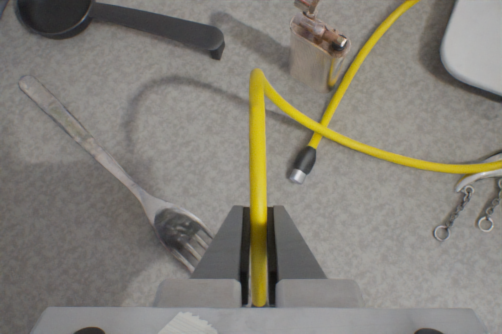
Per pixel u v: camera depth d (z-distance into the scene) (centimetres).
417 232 25.5
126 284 25.4
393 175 26.3
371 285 24.9
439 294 24.7
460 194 25.9
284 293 9.3
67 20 29.1
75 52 28.8
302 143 26.9
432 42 28.1
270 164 26.7
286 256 11.3
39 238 26.2
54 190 26.8
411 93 27.4
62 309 7.8
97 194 26.6
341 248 25.4
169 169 26.8
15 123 27.8
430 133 26.8
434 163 25.8
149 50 28.6
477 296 24.6
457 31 26.2
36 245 26.1
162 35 26.8
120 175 25.7
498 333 24.1
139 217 26.2
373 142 26.8
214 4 29.2
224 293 9.3
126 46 28.7
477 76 25.6
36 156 27.3
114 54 28.6
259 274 14.3
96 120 27.7
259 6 29.1
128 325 7.5
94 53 28.7
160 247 25.8
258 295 15.0
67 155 27.2
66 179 26.9
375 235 25.5
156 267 25.6
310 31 21.9
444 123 26.9
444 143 26.6
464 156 26.4
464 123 26.8
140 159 27.0
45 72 28.5
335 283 9.5
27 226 26.3
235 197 26.3
